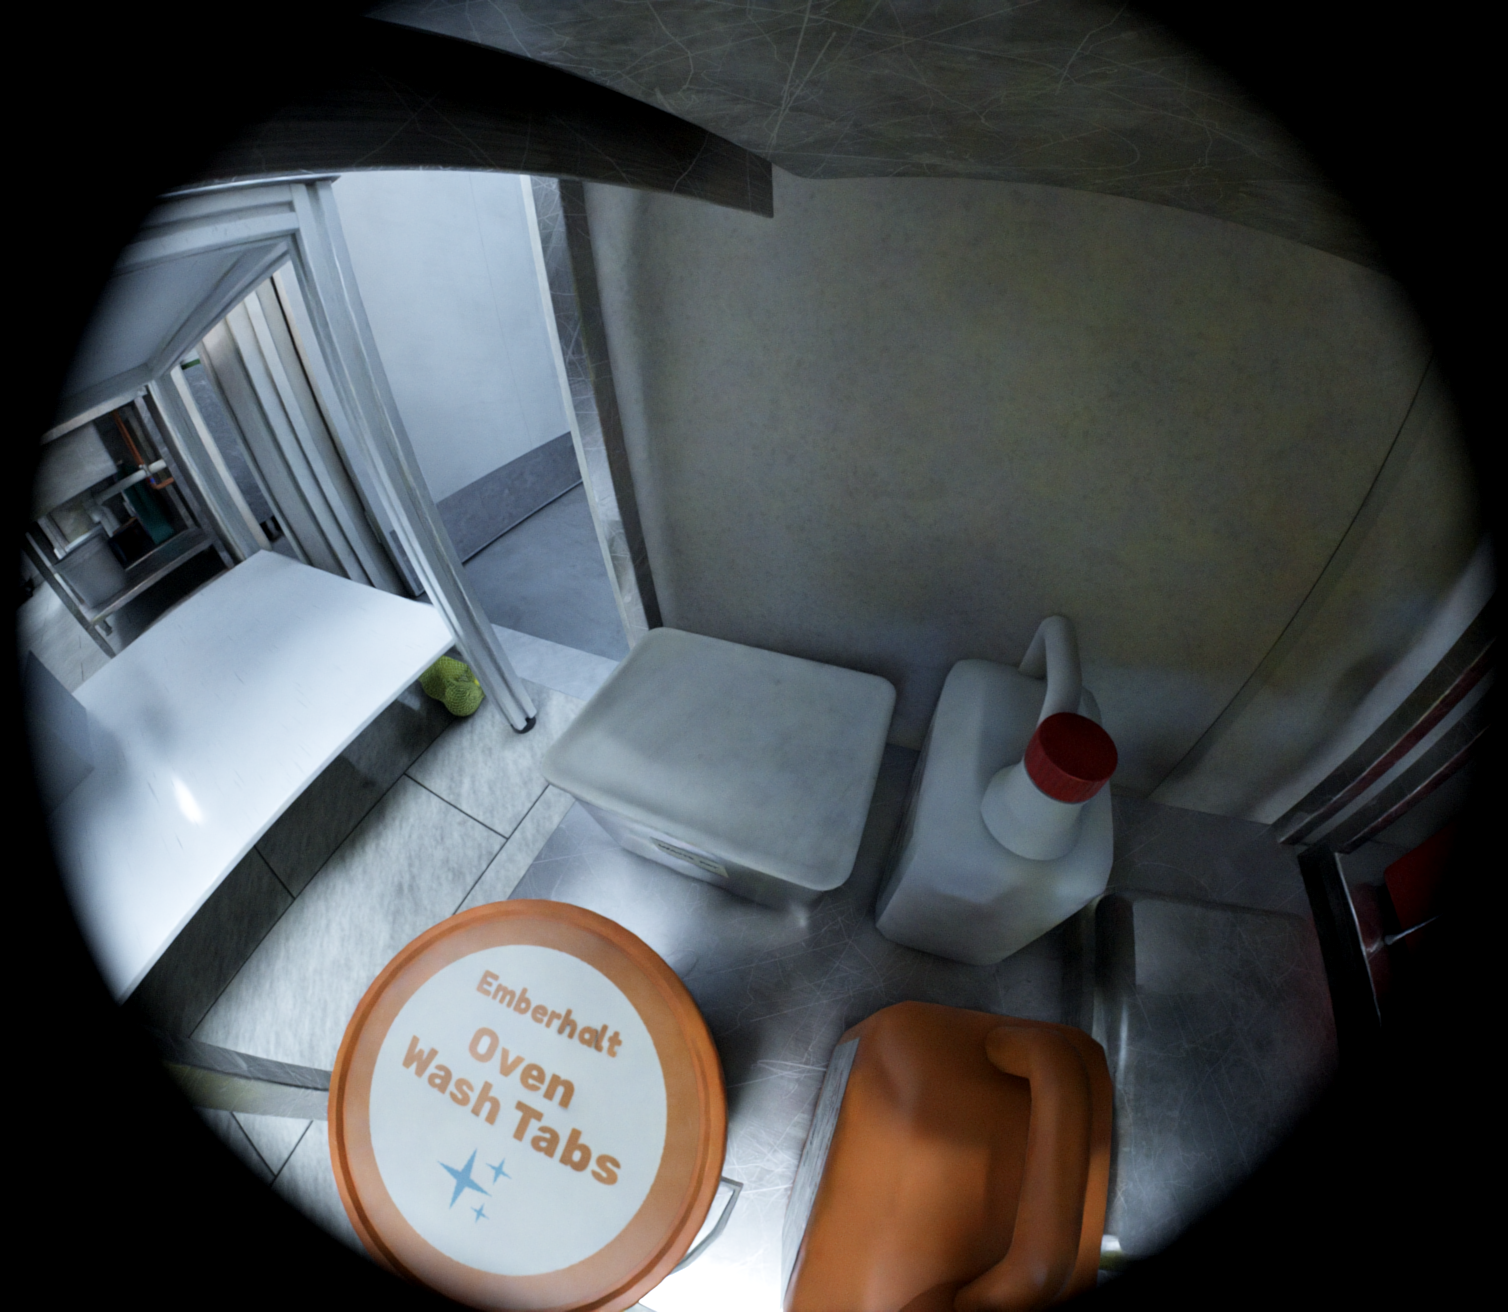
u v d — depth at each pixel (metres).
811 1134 0.235
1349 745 0.342
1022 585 0.418
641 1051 0.187
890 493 0.414
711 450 0.453
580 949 0.227
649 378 0.425
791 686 0.426
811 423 0.400
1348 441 0.215
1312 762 0.377
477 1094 0.162
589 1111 0.163
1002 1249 0.092
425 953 0.216
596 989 0.210
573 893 0.422
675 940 0.389
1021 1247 0.071
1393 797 0.283
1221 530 0.306
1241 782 0.438
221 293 0.386
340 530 0.985
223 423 1.363
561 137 0.093
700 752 0.374
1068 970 0.326
